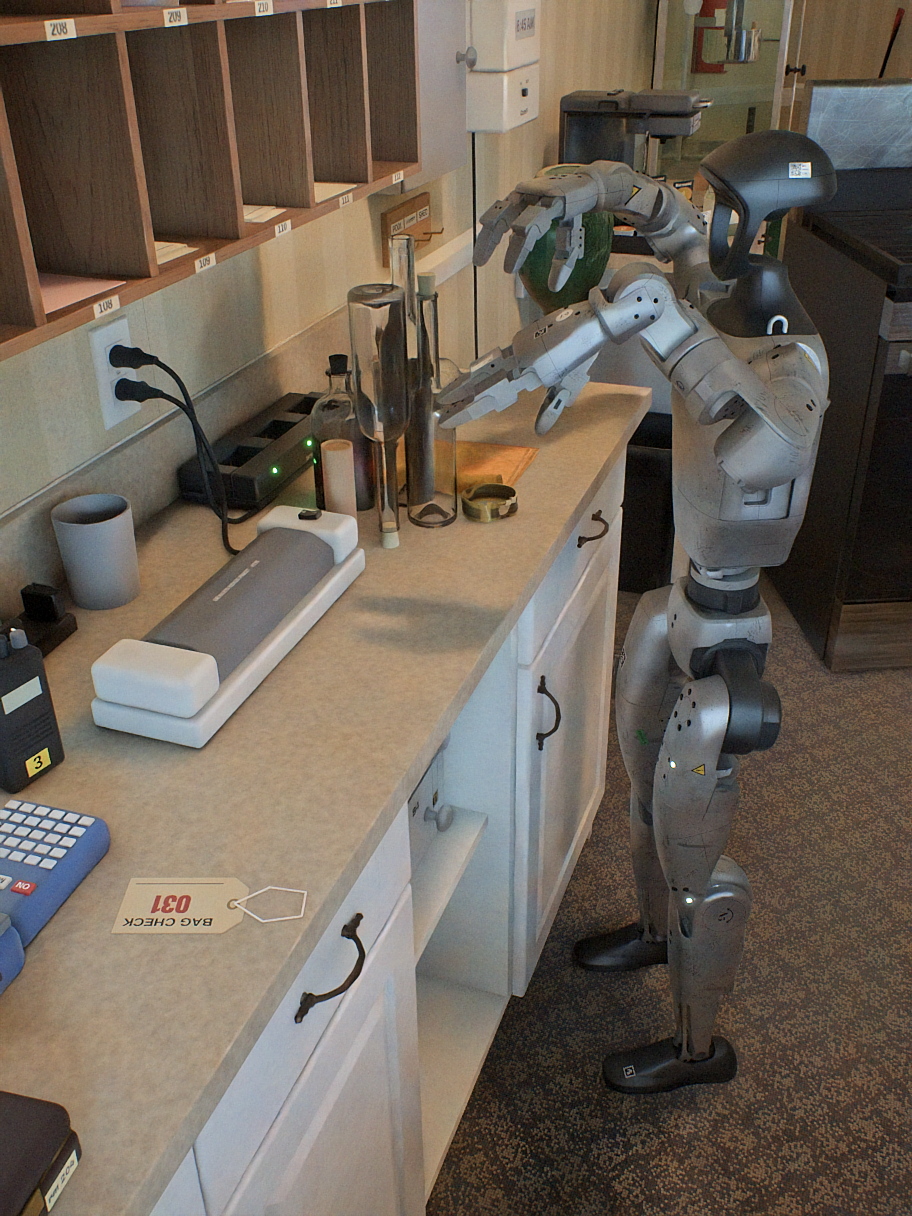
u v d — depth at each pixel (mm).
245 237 1084
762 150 1181
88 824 856
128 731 1006
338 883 856
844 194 2693
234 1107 818
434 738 1021
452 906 1684
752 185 1180
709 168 1206
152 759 982
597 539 1718
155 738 999
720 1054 1726
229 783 952
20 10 883
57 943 802
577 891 2098
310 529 1208
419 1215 1363
